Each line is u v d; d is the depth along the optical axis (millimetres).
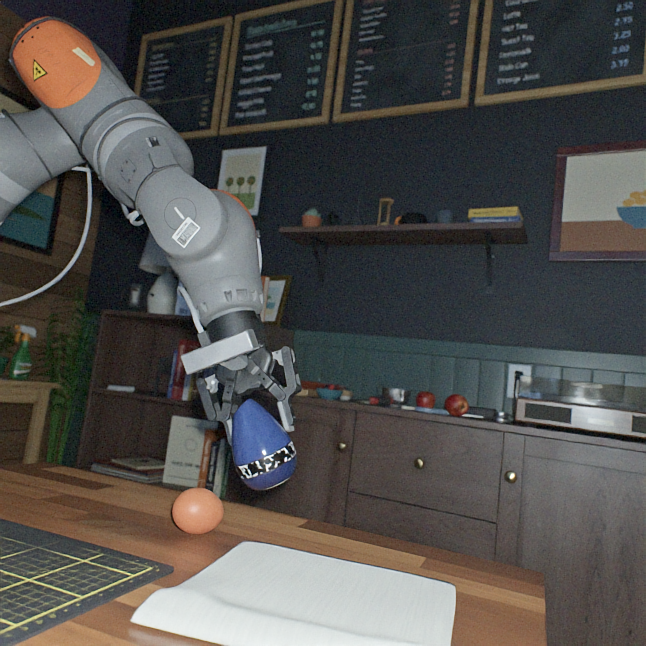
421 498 1628
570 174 1959
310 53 2530
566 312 1910
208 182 2700
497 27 2159
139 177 730
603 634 1397
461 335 2054
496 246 2042
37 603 358
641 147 1861
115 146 780
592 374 1848
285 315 2400
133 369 2576
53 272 2769
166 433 2564
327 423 1794
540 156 2026
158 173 718
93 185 2954
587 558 1433
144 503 644
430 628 381
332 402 1784
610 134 1934
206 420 2246
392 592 441
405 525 1637
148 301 2447
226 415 700
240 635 332
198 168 2741
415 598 432
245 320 708
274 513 666
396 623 383
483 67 2146
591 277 1892
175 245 693
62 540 480
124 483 735
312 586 434
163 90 2909
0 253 2523
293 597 408
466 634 392
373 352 2196
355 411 1758
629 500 1412
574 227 1927
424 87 2257
